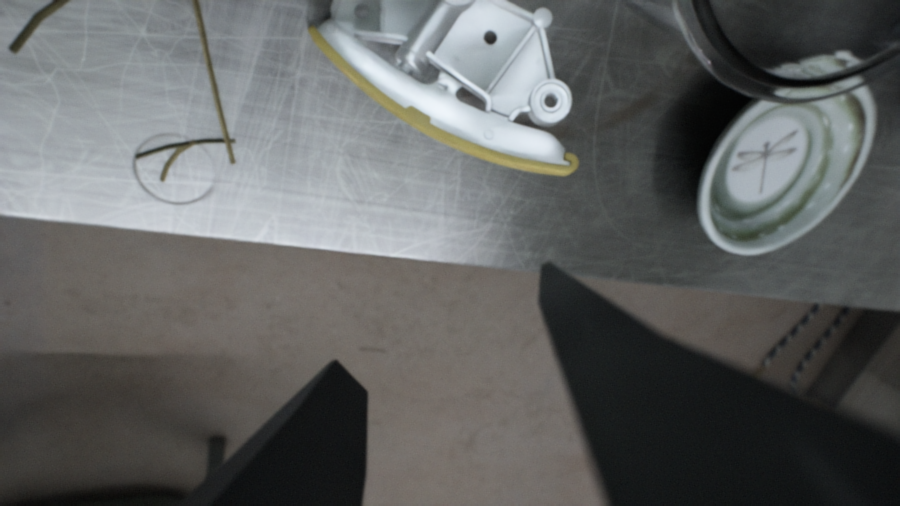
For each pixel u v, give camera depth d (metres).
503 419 1.705
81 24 0.198
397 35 0.210
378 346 1.435
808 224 0.316
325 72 0.226
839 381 2.000
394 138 0.247
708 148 0.301
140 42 0.204
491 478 1.821
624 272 0.326
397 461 1.656
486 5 0.214
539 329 1.572
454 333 1.489
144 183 0.227
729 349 1.856
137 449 1.371
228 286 1.237
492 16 0.214
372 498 1.699
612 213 0.303
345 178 0.250
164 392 1.318
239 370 1.348
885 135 0.332
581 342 0.057
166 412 1.345
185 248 1.169
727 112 0.293
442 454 1.699
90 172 0.220
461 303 1.447
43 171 0.215
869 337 1.929
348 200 0.255
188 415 1.367
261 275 1.246
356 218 0.260
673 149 0.294
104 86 0.208
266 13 0.211
